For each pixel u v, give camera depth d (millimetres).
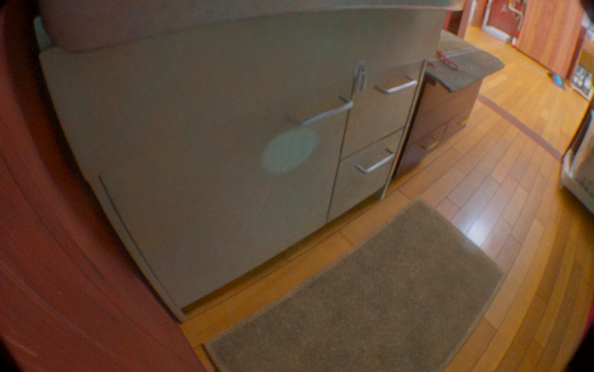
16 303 66
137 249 432
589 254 791
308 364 607
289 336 659
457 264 810
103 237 323
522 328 627
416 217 946
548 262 793
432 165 1150
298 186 623
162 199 413
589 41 2008
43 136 194
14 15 132
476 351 603
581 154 947
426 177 1096
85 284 168
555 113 1786
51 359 69
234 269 662
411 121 900
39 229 125
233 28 306
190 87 318
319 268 809
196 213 477
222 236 559
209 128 397
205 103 345
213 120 368
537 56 2909
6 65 118
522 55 3056
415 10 481
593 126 846
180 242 492
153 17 175
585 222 928
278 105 453
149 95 290
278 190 586
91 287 178
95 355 114
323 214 779
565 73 2605
